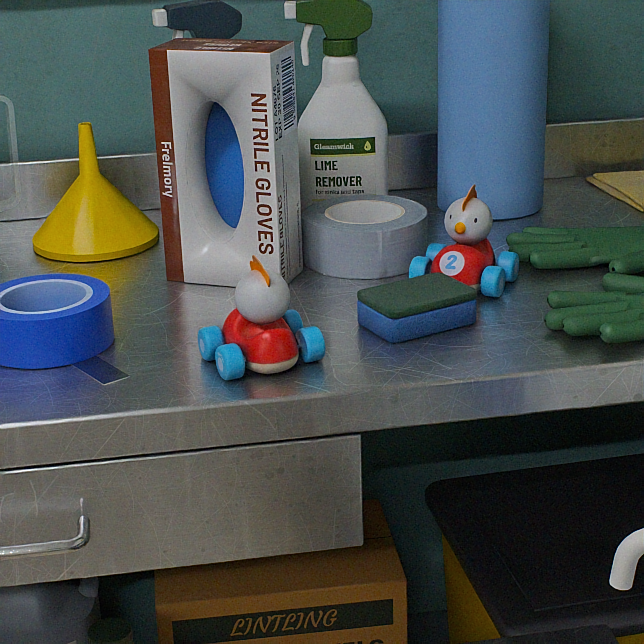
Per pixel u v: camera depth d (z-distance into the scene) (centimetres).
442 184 148.9
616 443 180.2
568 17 156.5
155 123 124.9
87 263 137.0
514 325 117.2
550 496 157.5
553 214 147.9
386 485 176.5
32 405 104.6
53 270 135.3
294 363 108.8
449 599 163.3
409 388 106.2
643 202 147.4
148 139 153.5
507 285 126.8
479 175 144.6
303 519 109.6
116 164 151.8
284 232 126.4
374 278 129.7
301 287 128.1
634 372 109.2
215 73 120.8
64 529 106.2
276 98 120.9
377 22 152.9
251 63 119.3
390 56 154.7
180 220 127.9
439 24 143.1
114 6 147.2
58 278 119.2
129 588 175.8
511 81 140.4
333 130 139.5
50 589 150.3
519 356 110.7
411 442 174.7
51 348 110.7
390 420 107.0
